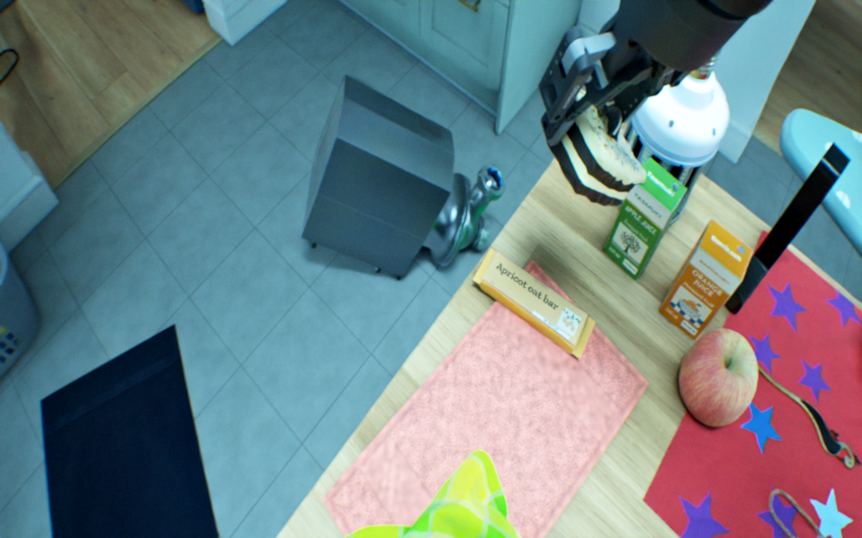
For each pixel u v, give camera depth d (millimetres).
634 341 554
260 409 1478
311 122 1965
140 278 1673
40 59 2199
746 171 1849
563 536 470
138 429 1451
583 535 470
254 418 1467
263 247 1720
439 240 1543
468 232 1576
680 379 512
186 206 1799
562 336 534
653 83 369
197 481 1388
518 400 523
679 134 509
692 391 490
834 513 467
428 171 1358
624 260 583
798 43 2190
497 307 570
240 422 1462
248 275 1673
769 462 492
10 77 2157
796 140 724
